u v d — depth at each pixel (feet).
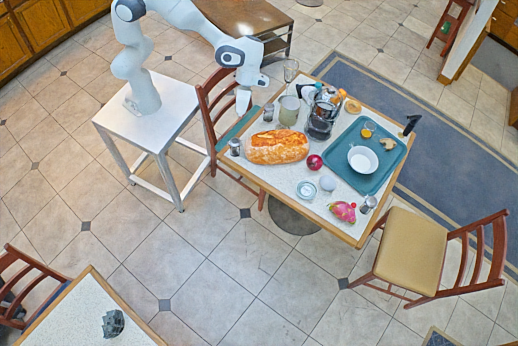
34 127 7.928
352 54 9.689
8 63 8.364
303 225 6.538
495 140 8.046
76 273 5.923
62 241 6.268
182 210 6.627
